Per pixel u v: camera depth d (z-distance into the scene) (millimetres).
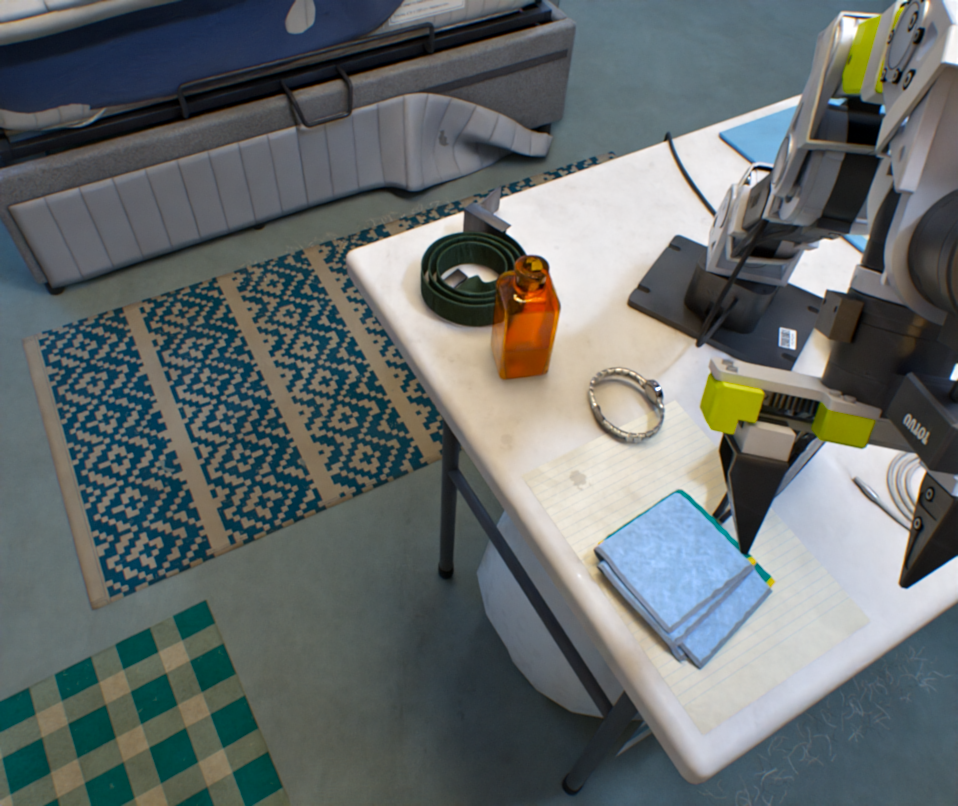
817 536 674
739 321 790
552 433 727
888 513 690
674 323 809
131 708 1265
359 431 1609
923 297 327
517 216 911
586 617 632
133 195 1714
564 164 2182
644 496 690
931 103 302
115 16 1472
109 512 1473
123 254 1808
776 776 1245
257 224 1953
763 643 614
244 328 1766
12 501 1481
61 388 1643
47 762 1212
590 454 715
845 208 508
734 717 579
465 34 1924
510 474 698
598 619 623
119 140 1638
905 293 328
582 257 874
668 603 615
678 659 601
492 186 2110
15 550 1422
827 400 371
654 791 1224
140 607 1368
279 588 1399
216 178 1790
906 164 310
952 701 1328
